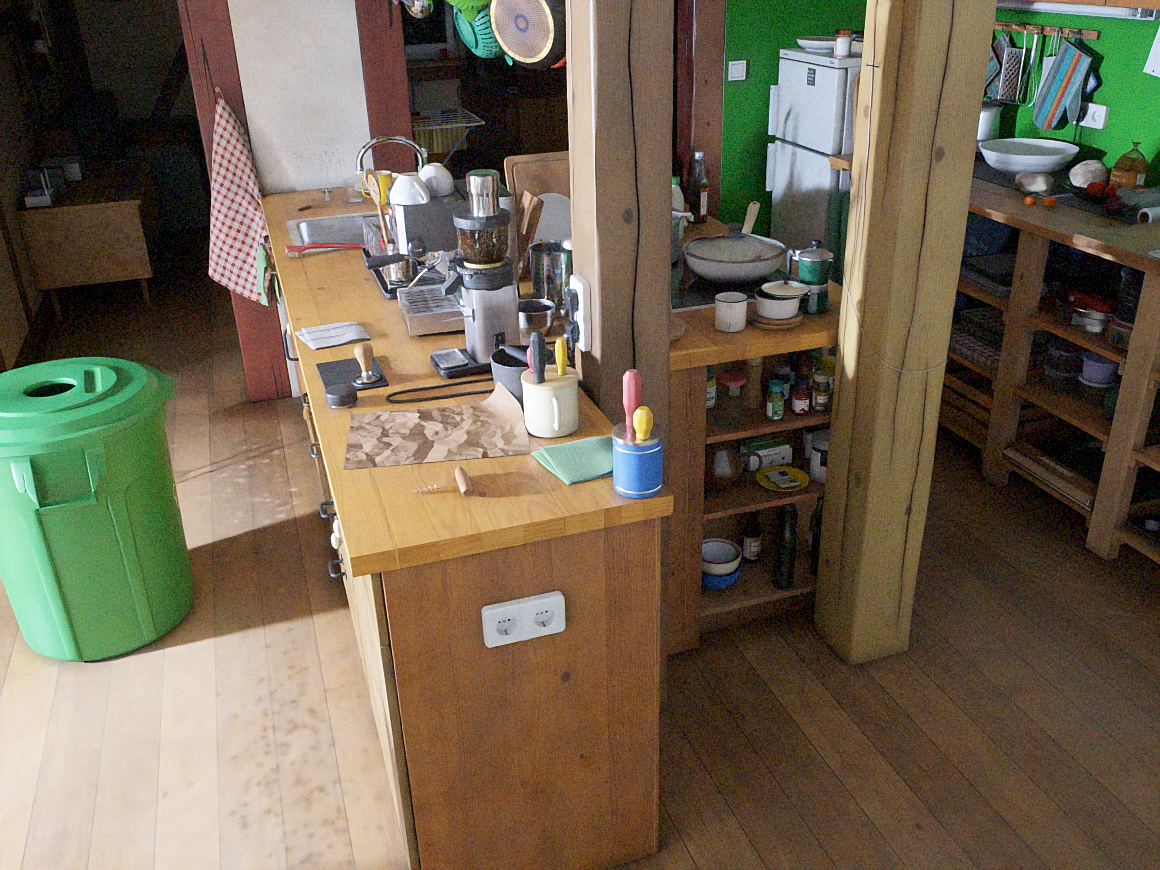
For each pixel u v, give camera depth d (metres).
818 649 2.883
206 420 4.395
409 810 2.003
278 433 4.257
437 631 1.838
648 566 1.927
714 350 2.507
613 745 2.088
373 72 4.139
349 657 2.915
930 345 2.448
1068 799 2.366
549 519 1.801
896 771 2.460
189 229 7.353
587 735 2.054
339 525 2.024
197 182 6.776
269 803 2.430
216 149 4.022
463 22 3.386
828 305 2.711
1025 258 3.351
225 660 2.920
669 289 2.177
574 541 1.851
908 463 2.580
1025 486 3.671
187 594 3.099
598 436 2.090
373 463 2.009
